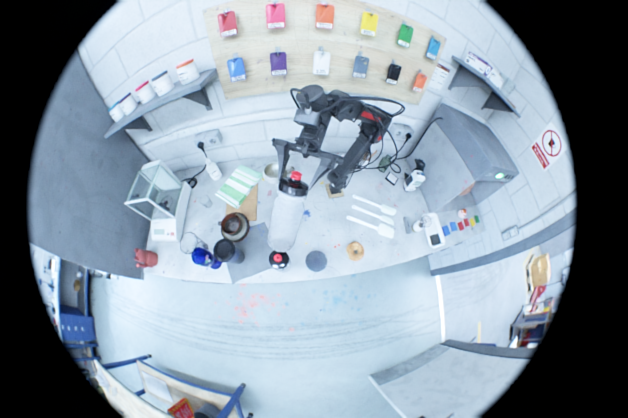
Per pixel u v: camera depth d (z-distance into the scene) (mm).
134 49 184
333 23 310
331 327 1224
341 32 341
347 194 811
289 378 962
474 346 549
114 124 336
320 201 791
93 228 311
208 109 591
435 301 1244
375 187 834
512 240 454
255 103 626
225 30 275
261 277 628
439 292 1285
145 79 332
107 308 924
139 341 871
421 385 494
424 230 713
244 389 855
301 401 814
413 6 173
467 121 460
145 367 566
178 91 337
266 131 788
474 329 926
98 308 847
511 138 387
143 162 683
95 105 220
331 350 1112
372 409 681
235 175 845
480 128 467
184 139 711
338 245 693
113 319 880
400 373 779
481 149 361
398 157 952
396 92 562
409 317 1205
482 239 763
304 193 332
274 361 1052
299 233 718
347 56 432
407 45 321
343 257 670
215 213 756
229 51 369
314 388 901
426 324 1134
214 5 192
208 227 721
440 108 529
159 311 1147
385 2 199
